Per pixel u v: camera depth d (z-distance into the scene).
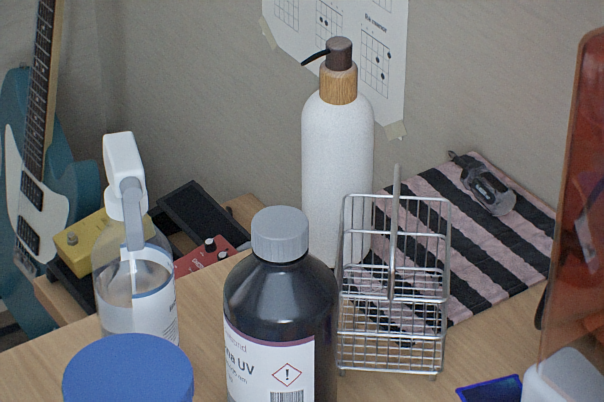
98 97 2.418
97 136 2.459
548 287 1.193
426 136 1.611
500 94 1.466
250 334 1.094
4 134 2.239
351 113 1.269
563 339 1.293
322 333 1.103
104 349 1.105
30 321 2.274
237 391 1.144
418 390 1.240
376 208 1.442
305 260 1.096
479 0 1.441
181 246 1.947
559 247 1.395
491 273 1.363
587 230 1.420
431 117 1.590
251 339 1.096
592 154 1.373
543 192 1.461
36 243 2.187
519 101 1.443
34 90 2.102
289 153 1.910
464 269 1.367
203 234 1.868
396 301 1.330
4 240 2.308
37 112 2.106
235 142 2.040
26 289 2.266
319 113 1.272
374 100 1.677
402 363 1.268
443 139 1.584
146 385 1.073
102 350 1.104
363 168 1.303
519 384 1.245
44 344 1.287
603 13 1.290
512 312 1.323
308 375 1.118
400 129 1.649
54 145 2.133
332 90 1.261
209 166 2.146
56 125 2.151
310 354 1.106
